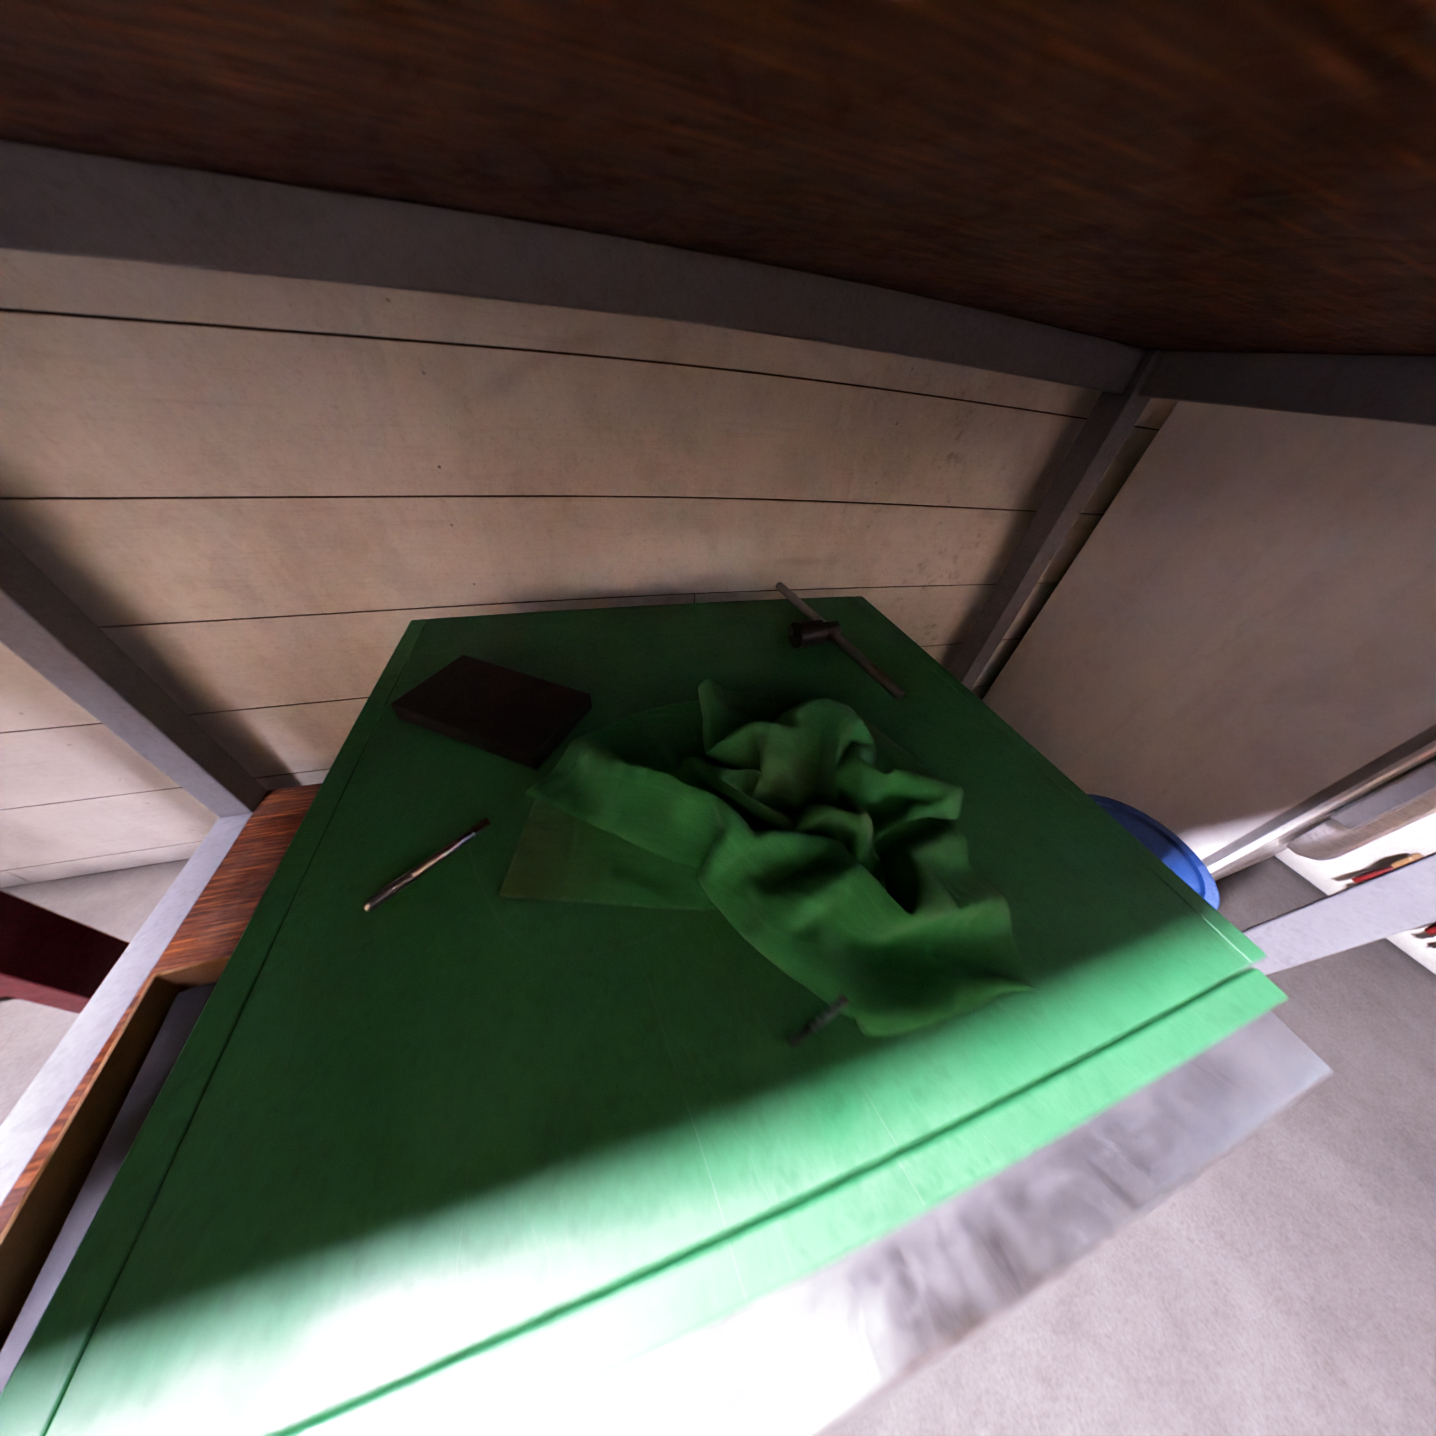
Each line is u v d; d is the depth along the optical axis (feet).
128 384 1.131
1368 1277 1.510
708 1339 0.385
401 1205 0.408
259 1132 0.435
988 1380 1.292
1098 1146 0.516
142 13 0.416
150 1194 0.393
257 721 1.915
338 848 0.696
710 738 0.934
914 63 0.395
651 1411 0.353
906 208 0.722
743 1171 0.452
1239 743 1.906
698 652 1.273
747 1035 0.552
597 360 1.408
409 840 0.721
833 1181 0.454
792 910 0.610
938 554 2.390
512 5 0.375
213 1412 0.313
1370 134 0.396
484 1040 0.520
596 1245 0.402
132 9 0.411
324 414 1.298
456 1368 0.354
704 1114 0.487
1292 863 3.015
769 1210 0.431
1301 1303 1.453
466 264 1.041
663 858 0.740
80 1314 0.338
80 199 0.816
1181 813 2.145
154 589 1.465
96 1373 0.319
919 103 0.450
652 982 0.592
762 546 2.059
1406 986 2.399
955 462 2.031
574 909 0.661
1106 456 1.946
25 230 0.820
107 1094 1.119
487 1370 0.354
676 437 1.636
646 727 0.981
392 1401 0.338
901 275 1.151
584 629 1.319
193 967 1.328
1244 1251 1.545
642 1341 0.374
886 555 2.296
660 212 0.882
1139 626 2.238
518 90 0.503
